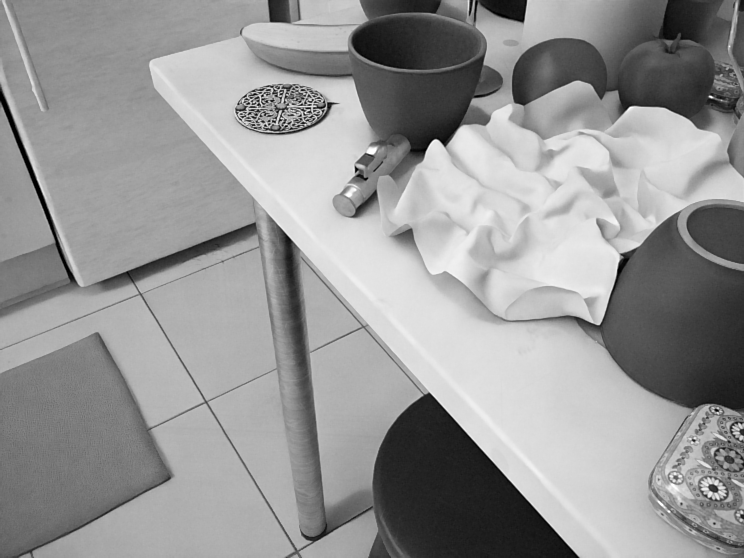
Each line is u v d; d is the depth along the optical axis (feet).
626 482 0.998
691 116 1.647
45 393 4.190
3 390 4.208
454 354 1.173
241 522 3.615
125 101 4.096
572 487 0.993
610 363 1.157
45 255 4.704
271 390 4.230
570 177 1.375
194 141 4.499
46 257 4.717
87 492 3.715
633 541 0.935
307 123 1.687
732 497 0.907
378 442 3.961
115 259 4.679
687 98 1.590
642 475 1.006
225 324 4.627
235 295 4.824
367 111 1.560
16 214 4.203
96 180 4.279
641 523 0.953
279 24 1.845
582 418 1.078
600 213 1.347
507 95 1.804
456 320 1.229
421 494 2.089
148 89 4.131
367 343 4.500
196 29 4.084
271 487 3.759
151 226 4.687
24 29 3.585
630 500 0.978
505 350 1.179
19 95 3.754
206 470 3.836
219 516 3.639
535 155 1.517
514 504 2.070
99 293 4.844
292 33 1.828
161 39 4.004
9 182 4.070
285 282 2.351
